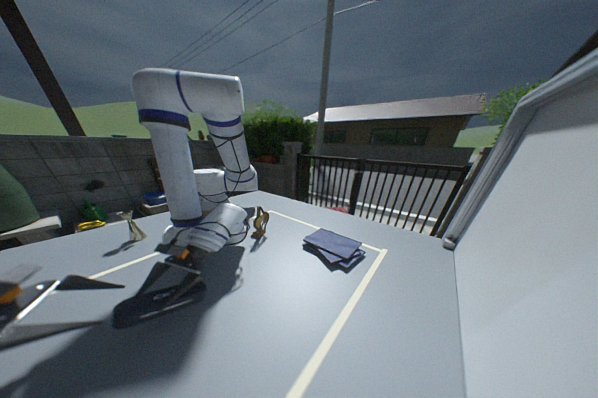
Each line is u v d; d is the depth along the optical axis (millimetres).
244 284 500
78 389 283
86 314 403
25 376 297
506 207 420
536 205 315
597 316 163
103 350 336
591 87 304
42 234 1293
